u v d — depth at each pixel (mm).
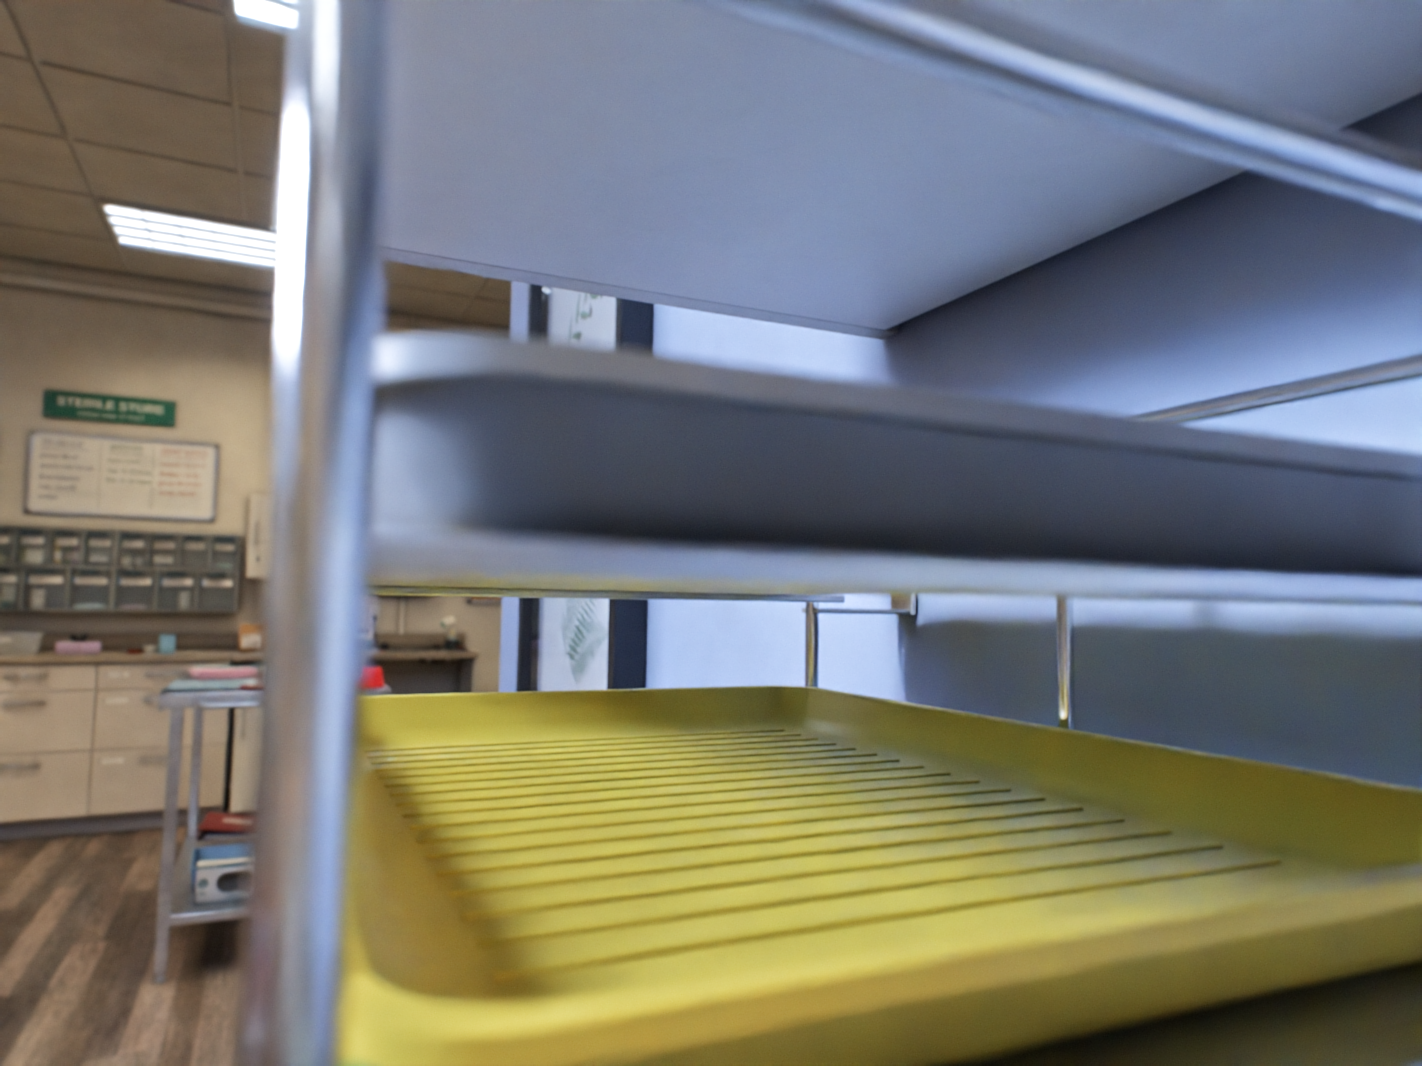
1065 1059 136
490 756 369
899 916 187
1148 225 412
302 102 77
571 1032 95
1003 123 325
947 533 135
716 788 309
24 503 5201
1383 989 165
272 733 73
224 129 3767
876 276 475
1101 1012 137
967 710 504
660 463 113
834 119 323
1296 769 259
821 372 656
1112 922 129
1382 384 260
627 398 108
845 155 349
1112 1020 140
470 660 5794
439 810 271
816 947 170
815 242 432
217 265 5300
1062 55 112
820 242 432
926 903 193
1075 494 140
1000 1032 129
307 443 75
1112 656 419
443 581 96
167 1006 2843
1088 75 114
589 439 108
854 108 316
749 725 471
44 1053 2556
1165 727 393
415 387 105
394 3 265
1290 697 346
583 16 269
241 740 5135
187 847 3865
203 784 5054
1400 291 319
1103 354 431
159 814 5023
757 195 383
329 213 76
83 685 4857
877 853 235
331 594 75
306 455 75
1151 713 399
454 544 85
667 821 266
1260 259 365
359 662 78
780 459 119
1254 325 366
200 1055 2543
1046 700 453
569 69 296
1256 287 366
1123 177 364
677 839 246
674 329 909
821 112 319
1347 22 269
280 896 73
